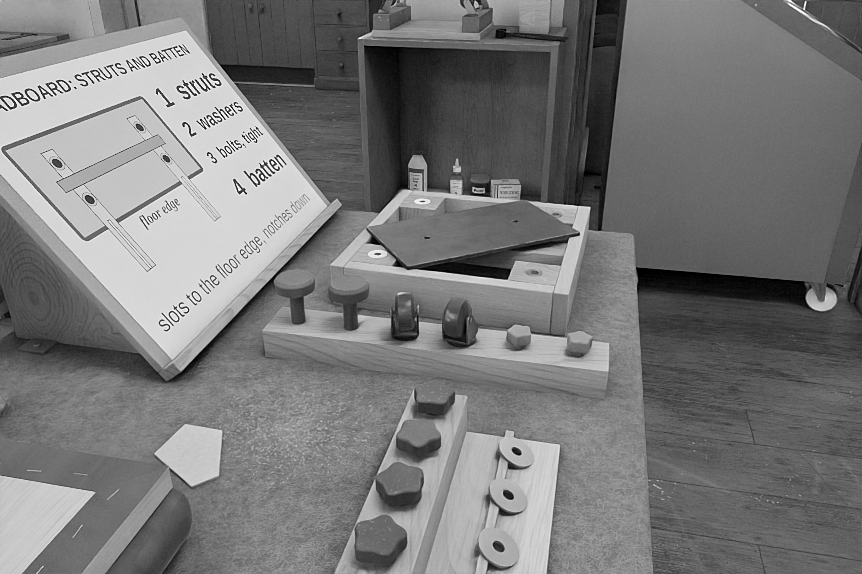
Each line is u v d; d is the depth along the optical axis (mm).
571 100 2300
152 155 803
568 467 576
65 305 720
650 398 1986
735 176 2249
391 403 652
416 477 478
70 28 2531
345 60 5457
